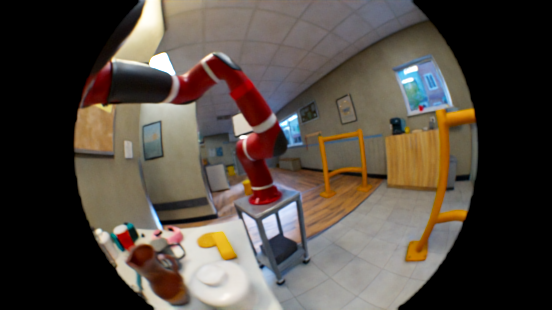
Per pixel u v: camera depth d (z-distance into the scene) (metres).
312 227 1.254
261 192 0.662
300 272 0.639
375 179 1.978
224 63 0.295
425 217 0.453
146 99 0.152
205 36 1.007
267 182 0.677
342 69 2.228
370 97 1.849
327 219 1.331
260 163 0.681
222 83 2.411
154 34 0.377
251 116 0.418
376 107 1.790
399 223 0.680
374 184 1.797
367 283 0.294
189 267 0.172
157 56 0.856
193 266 0.182
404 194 1.063
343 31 1.169
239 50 1.534
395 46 0.890
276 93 3.657
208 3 0.492
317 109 3.383
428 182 0.739
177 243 0.197
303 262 0.717
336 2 0.604
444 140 0.204
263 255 0.717
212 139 7.877
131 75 0.079
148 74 0.122
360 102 2.100
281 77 2.720
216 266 0.126
